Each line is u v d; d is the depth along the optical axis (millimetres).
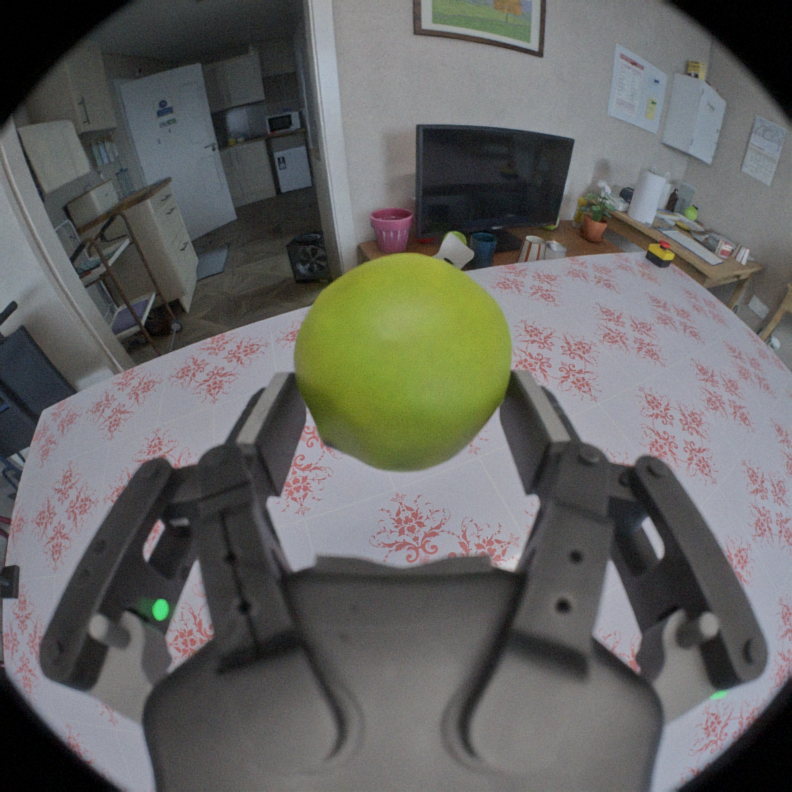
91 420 437
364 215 1013
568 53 655
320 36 498
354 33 523
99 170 1219
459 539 322
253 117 3131
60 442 403
